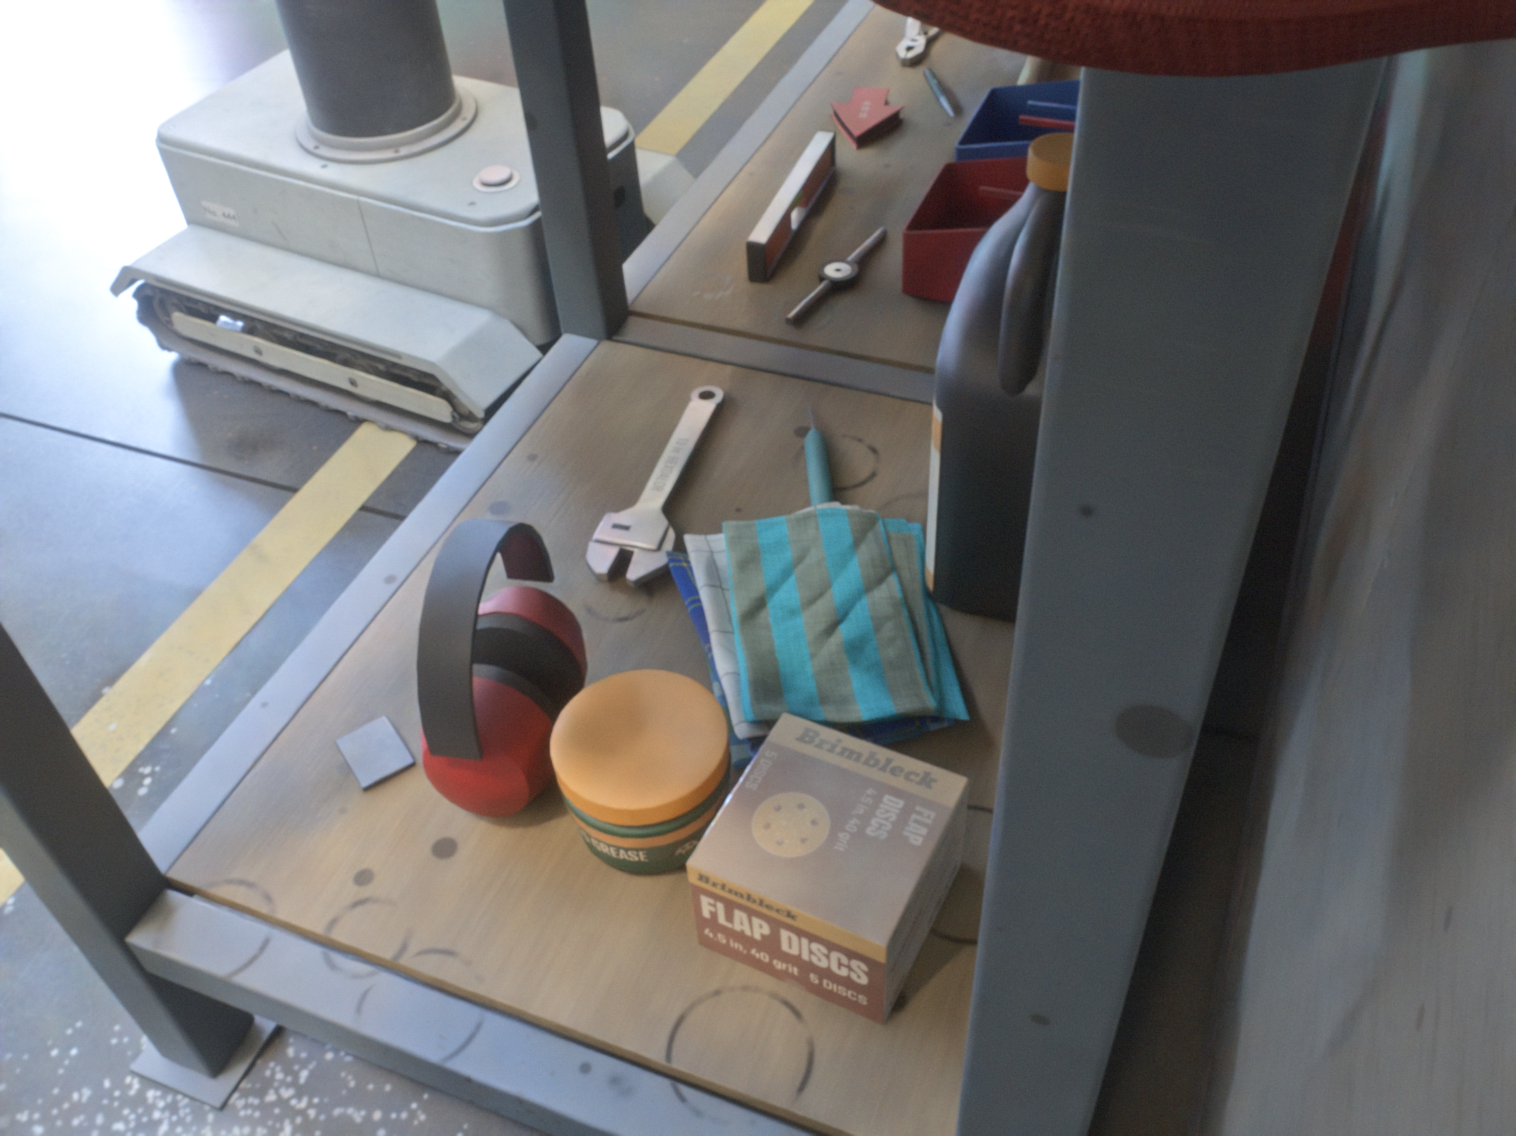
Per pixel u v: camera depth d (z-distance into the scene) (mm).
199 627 1291
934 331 1245
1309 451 1389
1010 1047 491
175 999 896
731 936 781
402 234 1403
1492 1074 279
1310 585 1040
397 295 1442
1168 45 102
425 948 817
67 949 1048
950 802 769
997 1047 494
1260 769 1039
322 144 1448
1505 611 370
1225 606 315
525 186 1375
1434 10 127
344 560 1347
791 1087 744
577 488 1113
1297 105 233
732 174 1476
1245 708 1156
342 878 855
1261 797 1005
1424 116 1069
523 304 1405
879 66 1645
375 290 1451
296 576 1334
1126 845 387
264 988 804
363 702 959
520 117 1486
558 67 1084
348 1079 961
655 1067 766
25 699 720
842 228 1382
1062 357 285
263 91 1567
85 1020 1004
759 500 1091
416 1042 775
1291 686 986
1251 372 270
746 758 895
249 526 1392
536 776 845
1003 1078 508
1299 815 734
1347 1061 434
